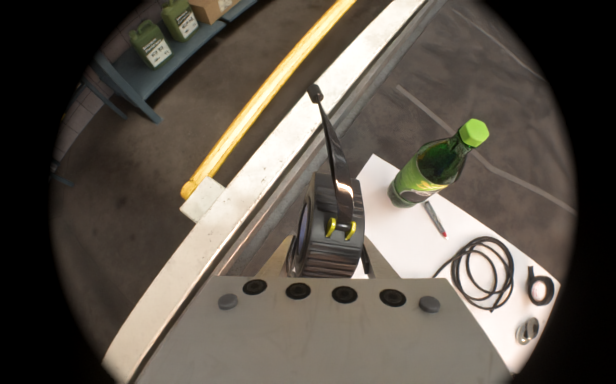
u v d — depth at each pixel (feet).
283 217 1.408
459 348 0.167
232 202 1.256
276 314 0.214
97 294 4.147
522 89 1.694
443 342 0.175
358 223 0.430
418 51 1.768
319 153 1.599
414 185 1.048
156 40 4.216
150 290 1.132
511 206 1.423
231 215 1.237
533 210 1.415
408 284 0.249
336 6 1.522
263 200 1.769
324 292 0.242
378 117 1.592
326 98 1.432
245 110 1.427
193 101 5.326
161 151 4.978
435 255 1.342
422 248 1.353
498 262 1.325
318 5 6.243
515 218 1.401
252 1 5.306
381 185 1.457
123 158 4.946
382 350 0.173
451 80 1.691
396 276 0.350
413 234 1.375
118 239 4.455
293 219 1.404
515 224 1.391
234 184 1.283
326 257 0.421
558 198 1.438
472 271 1.314
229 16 5.153
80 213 4.600
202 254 1.183
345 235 0.421
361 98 1.720
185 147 4.997
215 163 1.402
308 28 5.958
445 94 1.653
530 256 1.334
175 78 5.536
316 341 0.184
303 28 5.959
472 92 1.664
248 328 0.197
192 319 0.206
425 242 1.362
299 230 0.571
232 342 0.183
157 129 5.133
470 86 1.680
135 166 4.888
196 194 1.327
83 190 4.747
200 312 0.215
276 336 0.189
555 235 1.367
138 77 4.684
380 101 1.628
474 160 1.509
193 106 5.287
